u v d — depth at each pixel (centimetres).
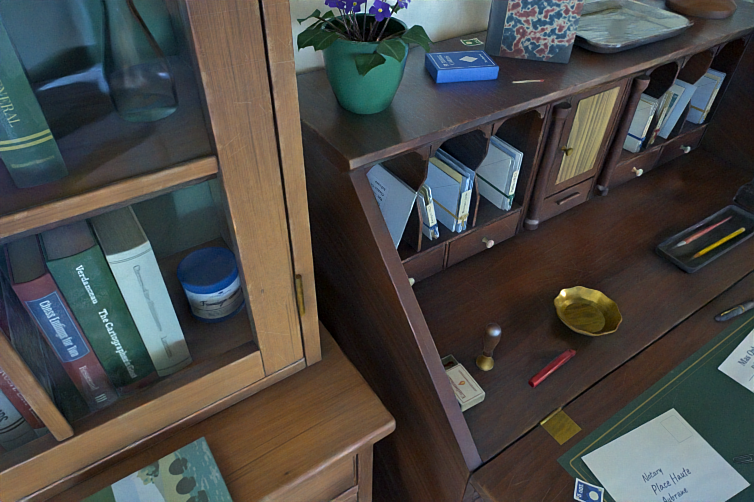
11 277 46.4
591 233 97.9
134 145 46.9
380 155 60.2
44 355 61.3
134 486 53.1
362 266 67.9
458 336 78.8
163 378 62.4
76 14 55.3
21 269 47.7
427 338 63.0
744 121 112.5
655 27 92.4
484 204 92.8
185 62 61.5
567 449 65.4
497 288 86.6
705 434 67.3
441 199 86.1
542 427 67.7
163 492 52.7
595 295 83.4
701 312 83.3
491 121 67.9
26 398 45.4
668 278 89.0
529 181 89.0
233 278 66.7
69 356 52.9
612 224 100.1
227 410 61.5
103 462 55.0
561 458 64.5
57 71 57.3
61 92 54.8
